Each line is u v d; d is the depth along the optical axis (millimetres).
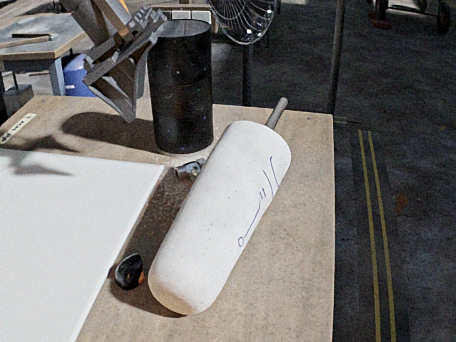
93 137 737
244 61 1262
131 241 524
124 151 697
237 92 2772
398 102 2680
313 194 601
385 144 2240
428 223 1708
